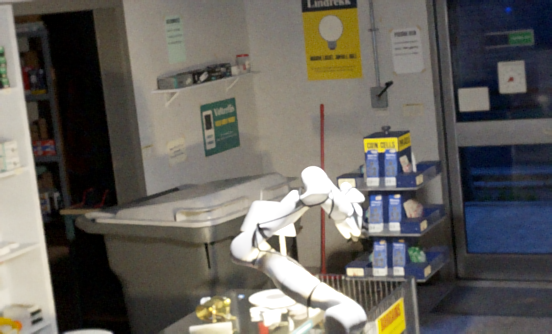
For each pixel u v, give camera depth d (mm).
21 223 5188
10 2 5370
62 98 8054
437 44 7110
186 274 4959
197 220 4853
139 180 6357
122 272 5214
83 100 8286
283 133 7686
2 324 5051
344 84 7406
